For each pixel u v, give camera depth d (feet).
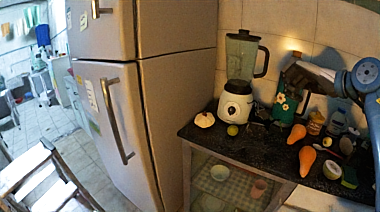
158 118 1.924
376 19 0.923
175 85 2.031
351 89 0.645
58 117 7.610
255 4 2.099
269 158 1.569
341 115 1.622
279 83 1.998
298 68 1.075
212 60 2.751
